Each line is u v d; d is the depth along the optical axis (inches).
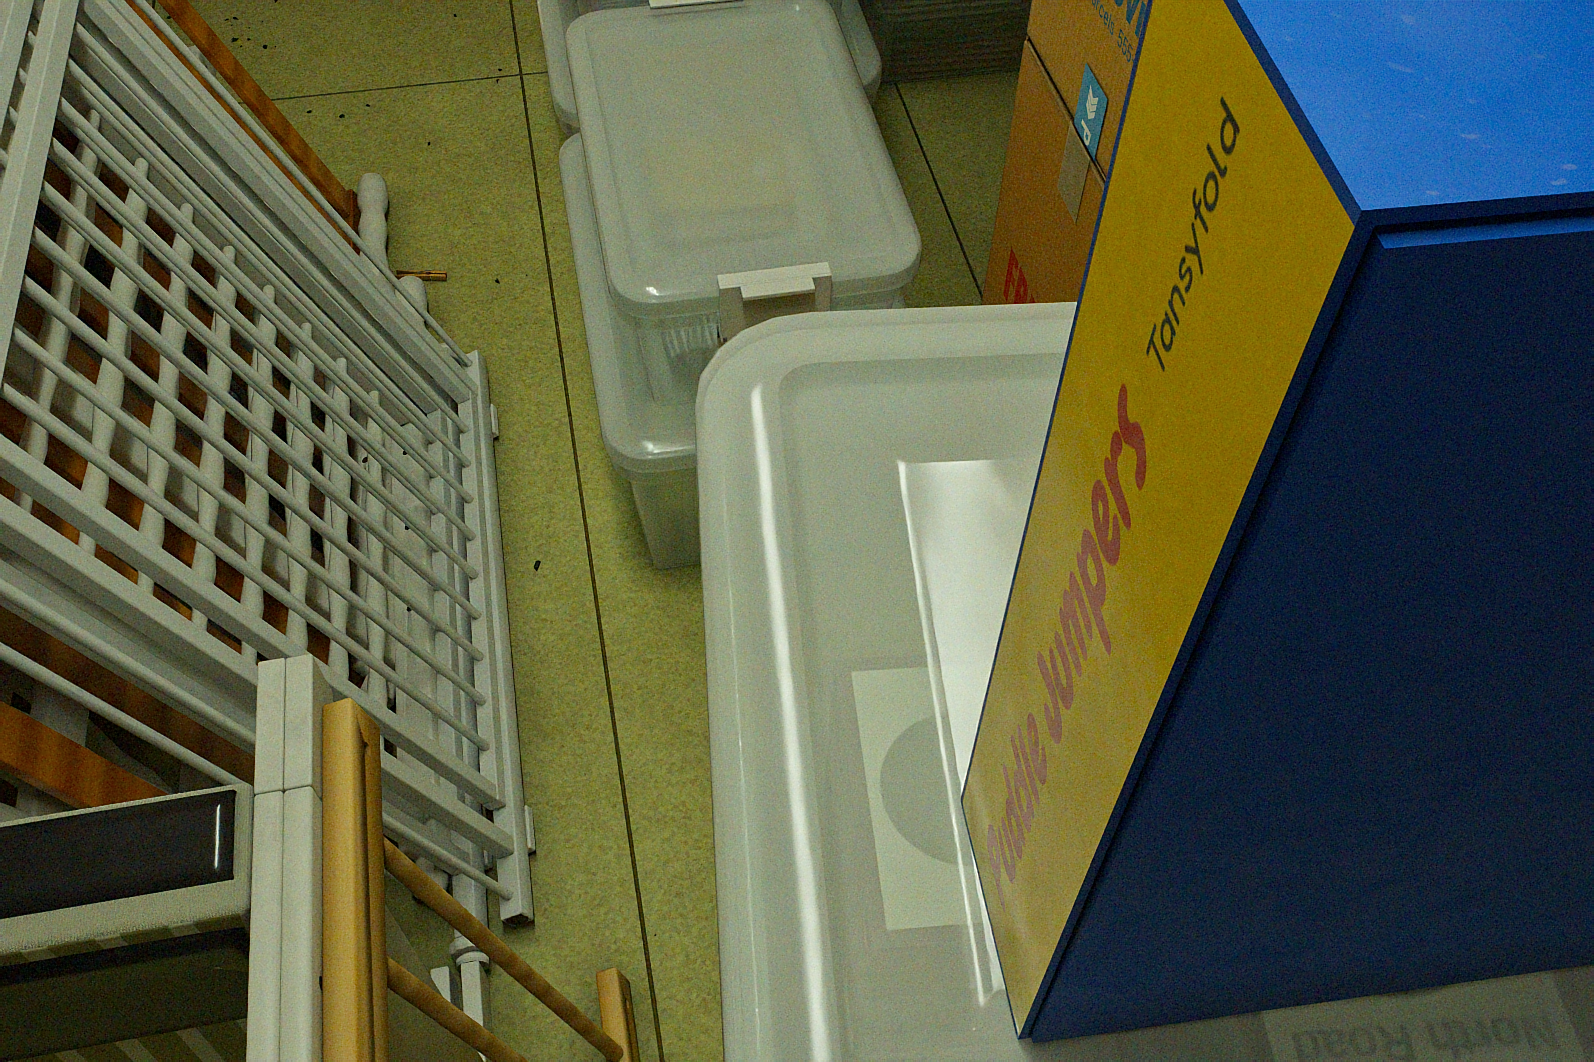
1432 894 16.23
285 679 37.94
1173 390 11.00
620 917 58.75
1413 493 10.01
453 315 80.01
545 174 87.62
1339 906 16.11
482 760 60.57
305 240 63.41
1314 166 8.47
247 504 56.28
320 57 94.59
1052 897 16.08
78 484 51.25
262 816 35.42
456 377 72.20
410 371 67.80
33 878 34.07
